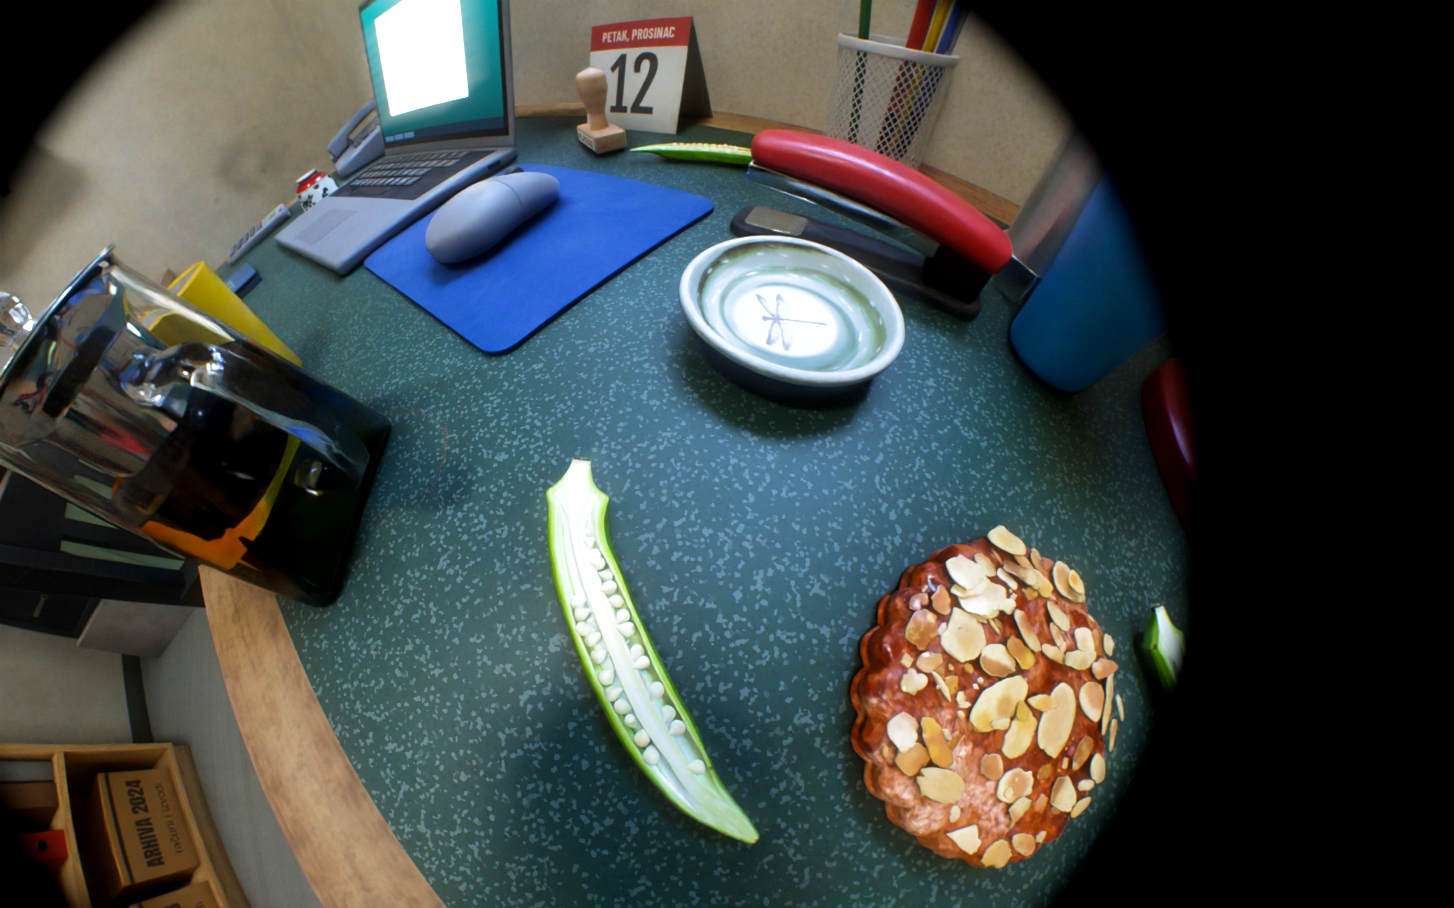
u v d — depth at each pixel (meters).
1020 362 0.111
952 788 0.057
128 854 0.487
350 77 0.621
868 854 0.068
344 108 0.768
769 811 0.082
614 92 0.274
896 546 0.102
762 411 0.134
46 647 0.767
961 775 0.059
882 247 0.147
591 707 0.107
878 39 0.123
